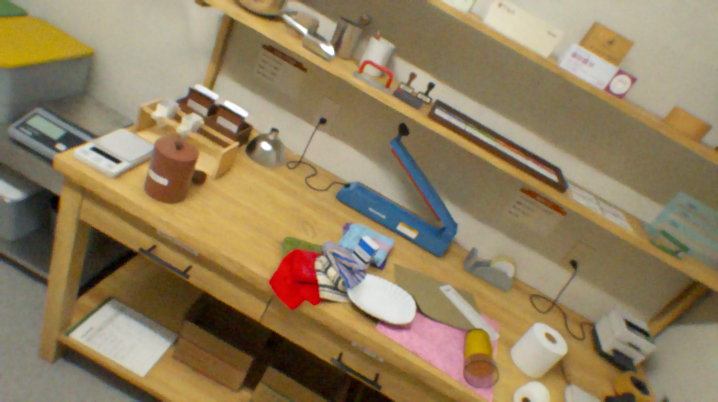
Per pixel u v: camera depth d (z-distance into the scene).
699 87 1.371
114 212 1.252
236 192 1.416
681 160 1.466
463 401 1.189
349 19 1.542
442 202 1.599
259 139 1.604
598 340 1.630
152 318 1.747
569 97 1.472
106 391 1.639
